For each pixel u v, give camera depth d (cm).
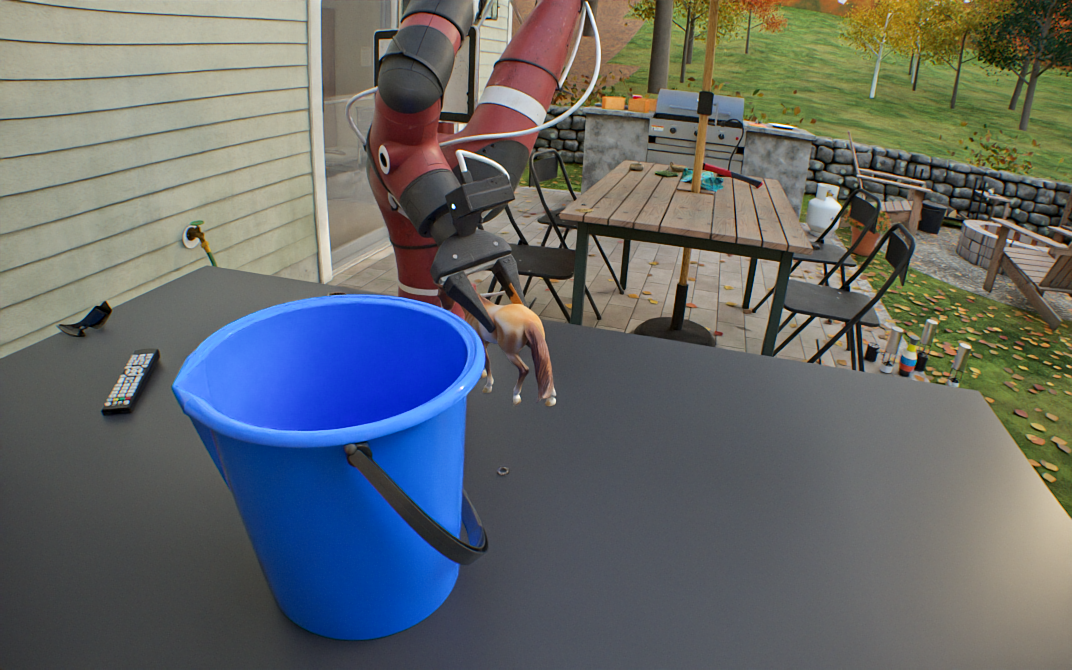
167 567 57.5
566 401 96.7
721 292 353.0
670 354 114.2
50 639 47.5
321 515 44.5
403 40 66.5
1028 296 356.6
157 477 70.9
